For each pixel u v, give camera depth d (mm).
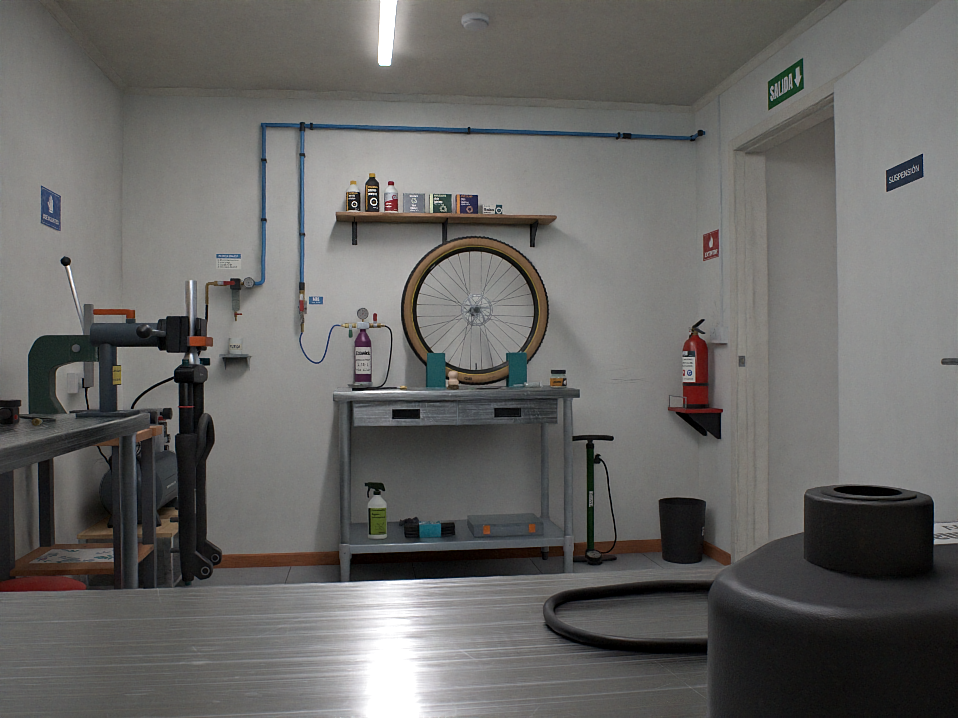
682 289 4344
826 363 4040
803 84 3255
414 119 4155
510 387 3921
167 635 380
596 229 4281
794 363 4017
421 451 4155
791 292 4015
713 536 4163
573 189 4265
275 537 4057
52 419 1755
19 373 2753
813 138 4035
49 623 395
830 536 170
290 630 388
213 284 3967
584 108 4270
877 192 2597
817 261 4035
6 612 411
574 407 4263
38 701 302
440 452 4168
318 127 4054
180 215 3999
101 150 3634
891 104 2492
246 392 4040
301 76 3847
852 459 2793
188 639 375
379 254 4129
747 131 3731
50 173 3031
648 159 4320
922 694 139
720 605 162
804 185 4027
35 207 2891
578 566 4026
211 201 4019
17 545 2716
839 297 2891
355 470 4111
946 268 2207
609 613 412
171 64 3655
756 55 3583
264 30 3296
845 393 2848
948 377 2202
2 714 290
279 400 4061
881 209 2572
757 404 3894
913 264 2382
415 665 343
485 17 3163
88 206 3465
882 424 2579
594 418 4277
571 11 3142
